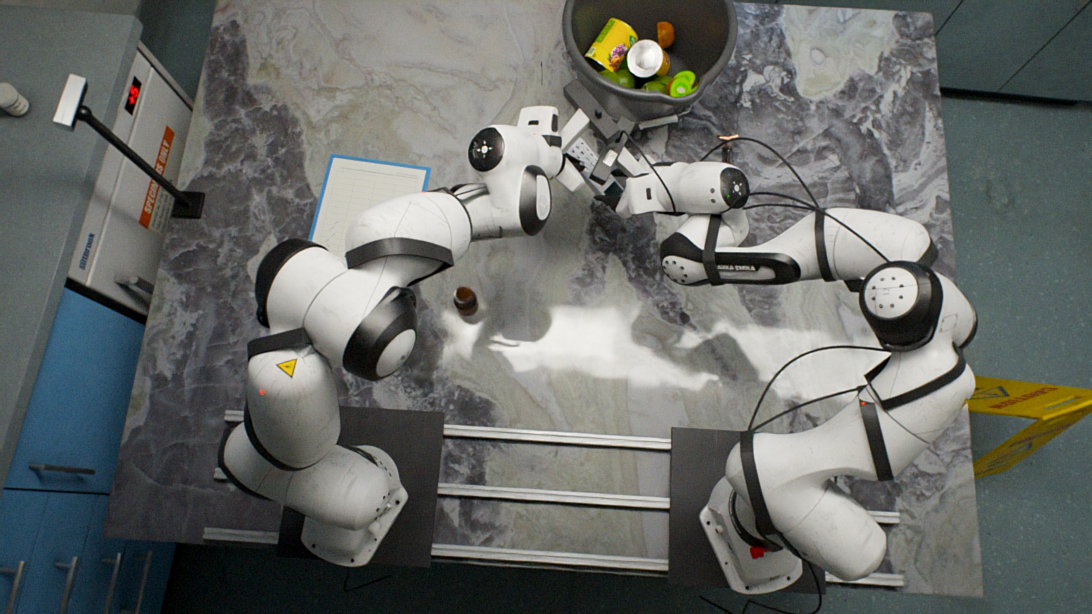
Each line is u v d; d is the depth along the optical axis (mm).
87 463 1633
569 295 1556
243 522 1436
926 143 1647
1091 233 2407
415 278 951
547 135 1222
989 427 2239
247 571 2142
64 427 1545
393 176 1628
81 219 1500
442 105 1680
